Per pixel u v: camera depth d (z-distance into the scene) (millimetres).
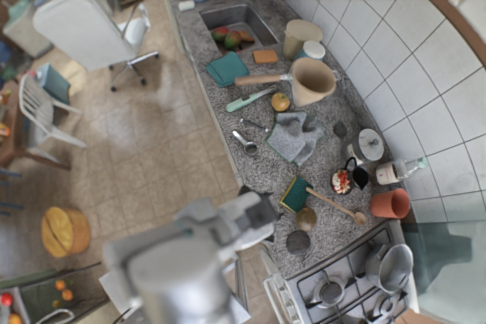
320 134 703
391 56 460
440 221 435
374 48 511
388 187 670
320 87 429
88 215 1452
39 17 630
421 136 461
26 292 707
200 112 1708
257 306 1298
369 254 586
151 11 2142
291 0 785
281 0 844
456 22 217
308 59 390
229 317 165
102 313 1021
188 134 1654
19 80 964
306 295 591
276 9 926
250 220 295
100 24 896
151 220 1465
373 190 667
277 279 714
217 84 773
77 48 1025
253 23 1037
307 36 656
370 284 591
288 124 718
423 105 417
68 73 1879
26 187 1486
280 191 666
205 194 1528
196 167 1582
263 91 737
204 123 1681
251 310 1289
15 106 895
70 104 1750
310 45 580
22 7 1318
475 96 245
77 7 693
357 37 557
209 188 1541
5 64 1671
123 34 1124
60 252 1129
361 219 634
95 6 765
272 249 616
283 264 602
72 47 993
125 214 1470
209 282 151
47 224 1181
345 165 625
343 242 618
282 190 667
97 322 921
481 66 203
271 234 409
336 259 625
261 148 704
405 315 634
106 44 1102
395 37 411
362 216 633
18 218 1386
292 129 671
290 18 859
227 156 1487
